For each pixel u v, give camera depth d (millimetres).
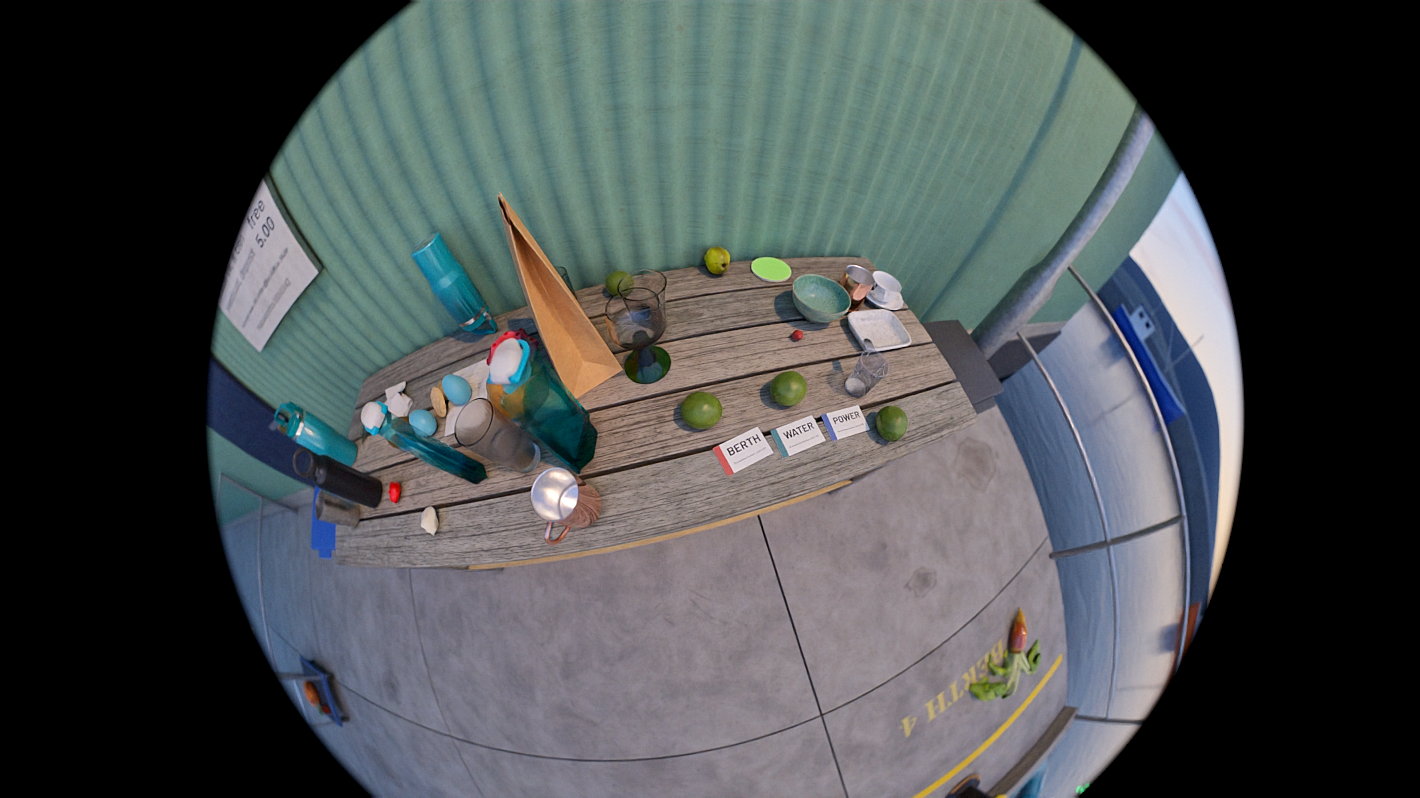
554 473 376
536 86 222
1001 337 836
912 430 531
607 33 181
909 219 696
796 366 593
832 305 638
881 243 780
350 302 322
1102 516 704
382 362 524
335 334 336
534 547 392
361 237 233
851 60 269
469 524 389
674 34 212
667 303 639
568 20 129
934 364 620
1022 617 867
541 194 425
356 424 431
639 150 416
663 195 526
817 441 507
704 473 471
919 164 512
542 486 369
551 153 352
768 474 477
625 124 355
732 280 689
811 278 628
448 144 228
